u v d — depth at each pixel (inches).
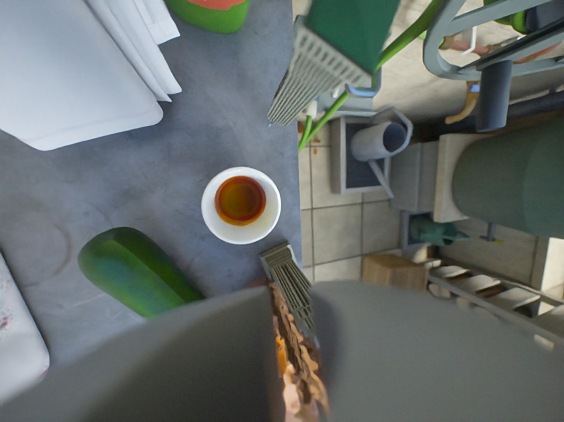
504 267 45.97
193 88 6.83
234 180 6.87
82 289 6.67
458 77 10.13
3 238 5.89
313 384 4.08
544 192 26.18
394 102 34.01
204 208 5.04
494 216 33.55
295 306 4.98
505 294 40.37
